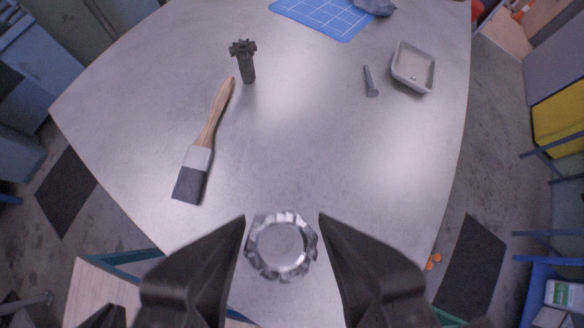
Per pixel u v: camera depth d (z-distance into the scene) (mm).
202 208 245
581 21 1069
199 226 237
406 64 350
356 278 93
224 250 89
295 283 221
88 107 289
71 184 1073
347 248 84
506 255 1057
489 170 1286
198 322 57
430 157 287
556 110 1213
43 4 824
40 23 875
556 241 1032
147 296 51
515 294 955
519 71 1842
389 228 248
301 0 408
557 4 1684
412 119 309
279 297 215
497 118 1487
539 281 814
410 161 282
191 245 80
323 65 335
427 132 302
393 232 246
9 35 575
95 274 308
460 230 1118
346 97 314
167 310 51
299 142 282
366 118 302
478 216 1154
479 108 1503
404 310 53
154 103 295
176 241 229
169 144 272
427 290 987
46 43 789
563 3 1569
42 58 810
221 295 83
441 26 430
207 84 311
